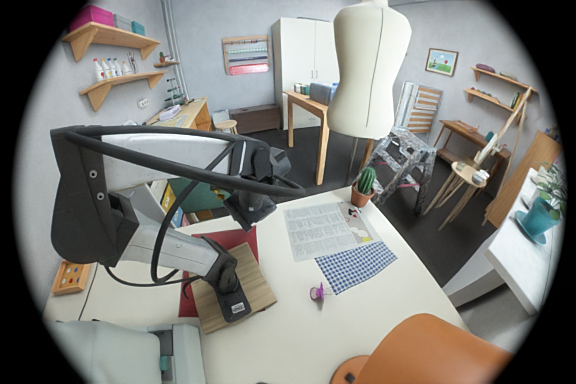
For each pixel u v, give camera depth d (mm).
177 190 745
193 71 2369
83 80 525
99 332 94
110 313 289
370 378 55
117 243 126
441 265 1071
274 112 2934
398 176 1156
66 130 57
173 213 146
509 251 212
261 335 316
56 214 66
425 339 60
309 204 636
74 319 231
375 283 399
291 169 2142
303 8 2144
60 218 69
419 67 2270
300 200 653
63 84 385
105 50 655
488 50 1053
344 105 686
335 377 231
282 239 522
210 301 359
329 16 2328
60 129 54
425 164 1088
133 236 144
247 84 2865
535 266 160
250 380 238
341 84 665
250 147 250
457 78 1703
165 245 192
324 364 264
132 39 804
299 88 1910
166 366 150
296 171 2107
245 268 433
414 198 1697
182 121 1149
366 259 457
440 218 1450
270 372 253
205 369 245
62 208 70
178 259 218
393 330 76
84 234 89
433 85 2165
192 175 81
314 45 2256
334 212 601
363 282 405
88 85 576
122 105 975
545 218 172
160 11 1427
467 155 1966
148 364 130
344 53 554
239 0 1804
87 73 544
